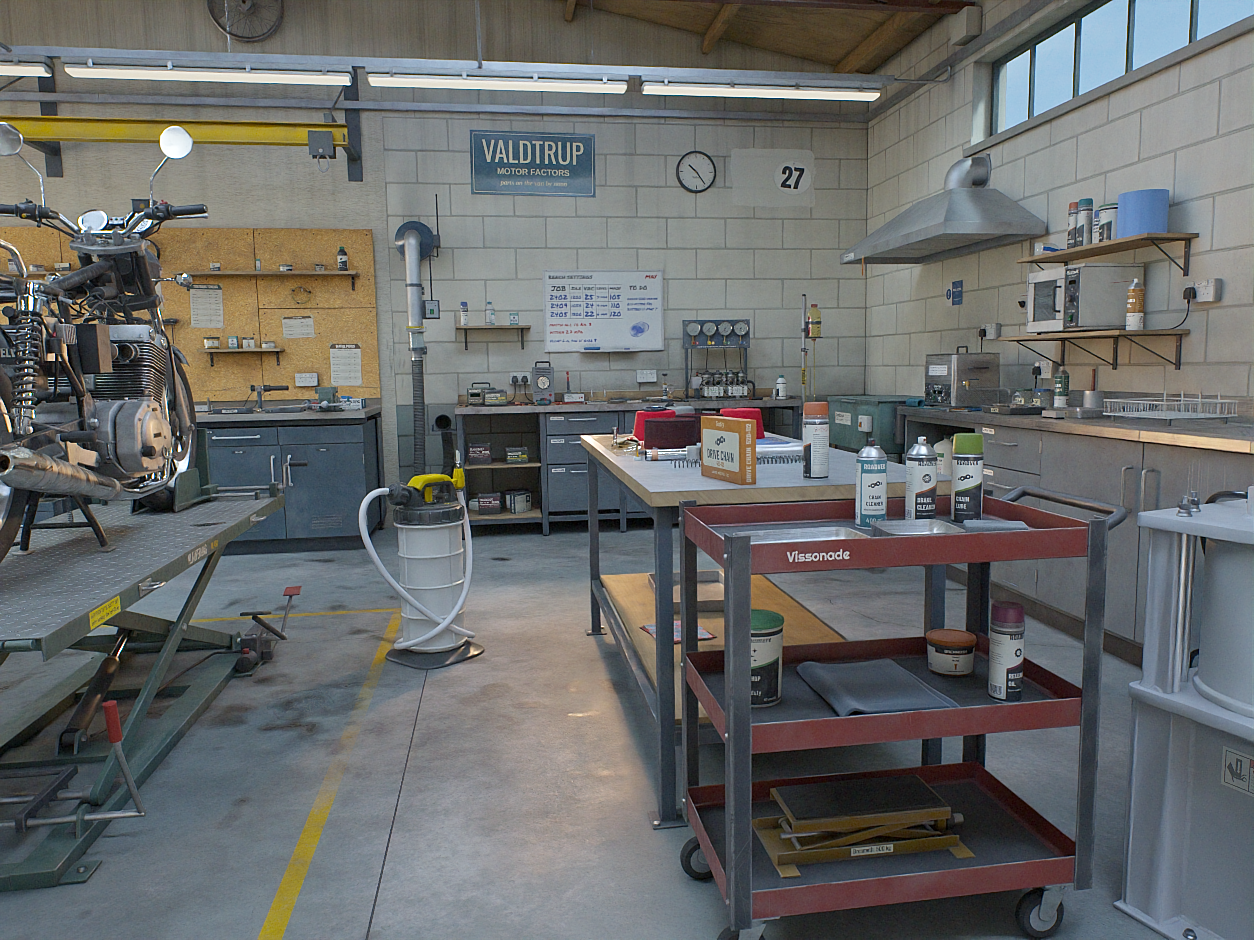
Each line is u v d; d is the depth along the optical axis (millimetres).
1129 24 4254
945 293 5822
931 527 1850
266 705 3166
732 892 1652
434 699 3196
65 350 2584
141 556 2703
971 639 1969
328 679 3422
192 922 1923
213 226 6270
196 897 2014
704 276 6848
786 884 1759
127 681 3438
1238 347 3545
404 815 2368
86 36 6017
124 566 2566
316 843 2236
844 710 1738
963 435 1956
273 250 6315
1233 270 3557
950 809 1867
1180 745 1808
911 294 6296
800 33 6338
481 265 6583
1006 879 1744
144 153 6151
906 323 6388
